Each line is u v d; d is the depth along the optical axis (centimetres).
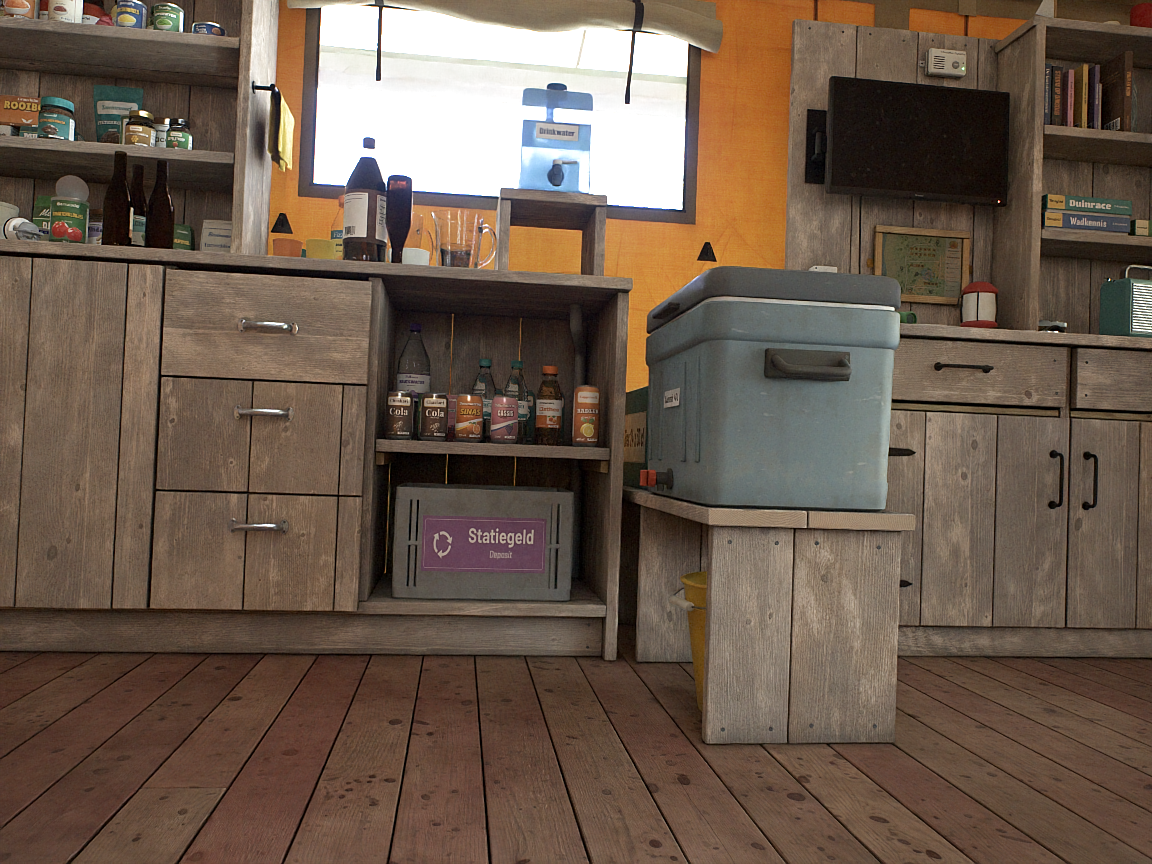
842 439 157.8
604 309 236.3
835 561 158.1
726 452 155.2
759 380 155.8
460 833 115.1
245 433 201.9
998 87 278.1
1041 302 279.9
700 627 169.9
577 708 173.5
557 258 271.8
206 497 200.5
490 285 215.2
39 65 242.8
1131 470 237.8
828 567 157.9
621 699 181.2
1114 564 236.7
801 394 156.8
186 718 158.3
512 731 157.9
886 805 129.9
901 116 262.6
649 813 123.7
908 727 169.1
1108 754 157.3
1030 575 233.6
